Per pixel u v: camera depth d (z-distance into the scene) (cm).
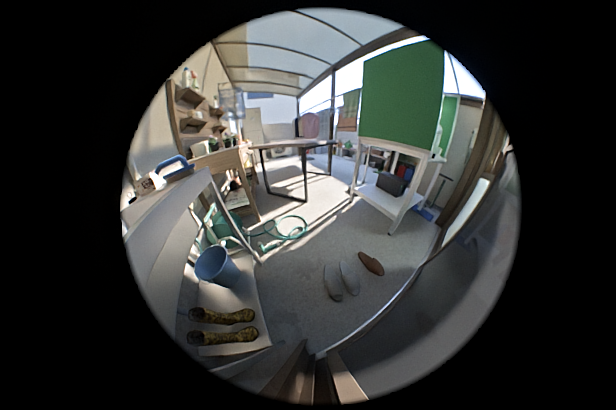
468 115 52.1
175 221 12.3
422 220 117.3
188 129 44.6
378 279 65.3
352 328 40.9
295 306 51.7
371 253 84.1
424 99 36.0
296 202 144.7
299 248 88.2
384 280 64.1
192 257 39.4
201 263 35.4
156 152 21.2
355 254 84.1
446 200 127.5
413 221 116.2
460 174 96.6
